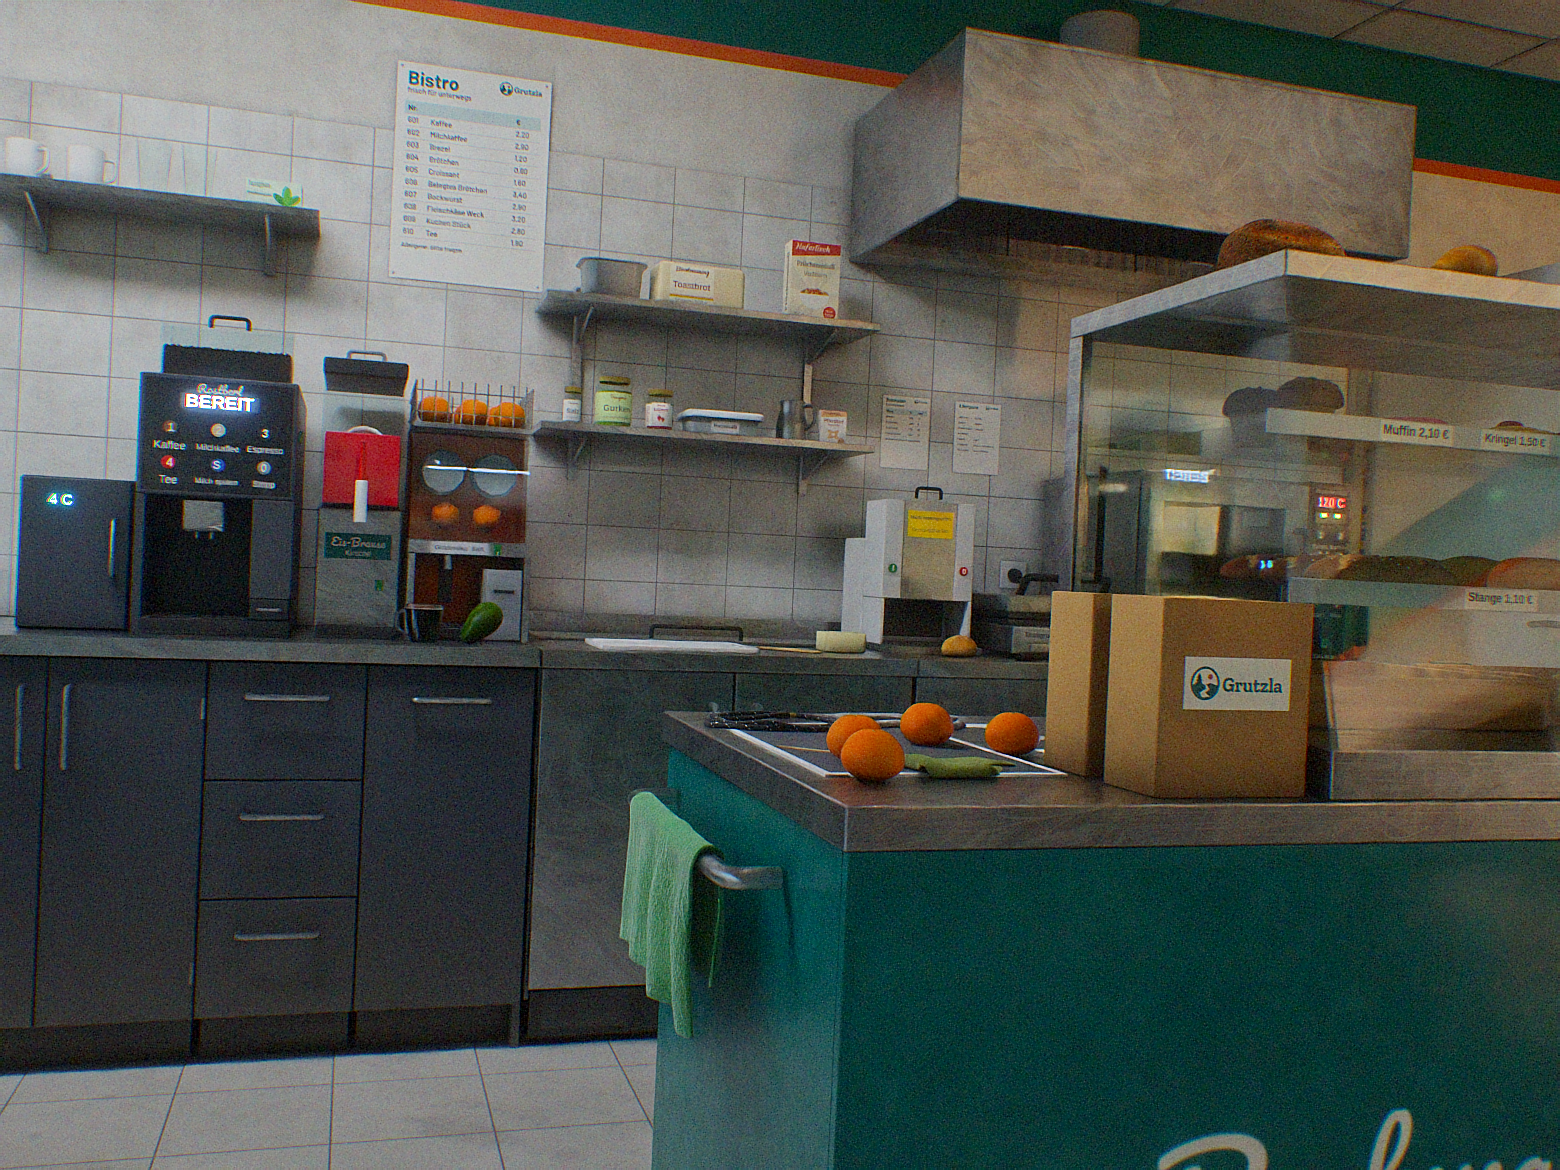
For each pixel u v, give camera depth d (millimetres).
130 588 3017
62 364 3365
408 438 3494
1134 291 4185
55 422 3363
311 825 2930
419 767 2994
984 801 1231
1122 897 1254
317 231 3466
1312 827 1314
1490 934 1379
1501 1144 1389
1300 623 1339
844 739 1404
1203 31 4298
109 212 3368
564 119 3720
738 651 3231
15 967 2769
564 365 3726
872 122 3817
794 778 1317
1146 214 3392
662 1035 1807
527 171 3683
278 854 2912
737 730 1660
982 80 3255
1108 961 1251
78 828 2798
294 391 3013
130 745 2823
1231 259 1605
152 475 2932
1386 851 1340
